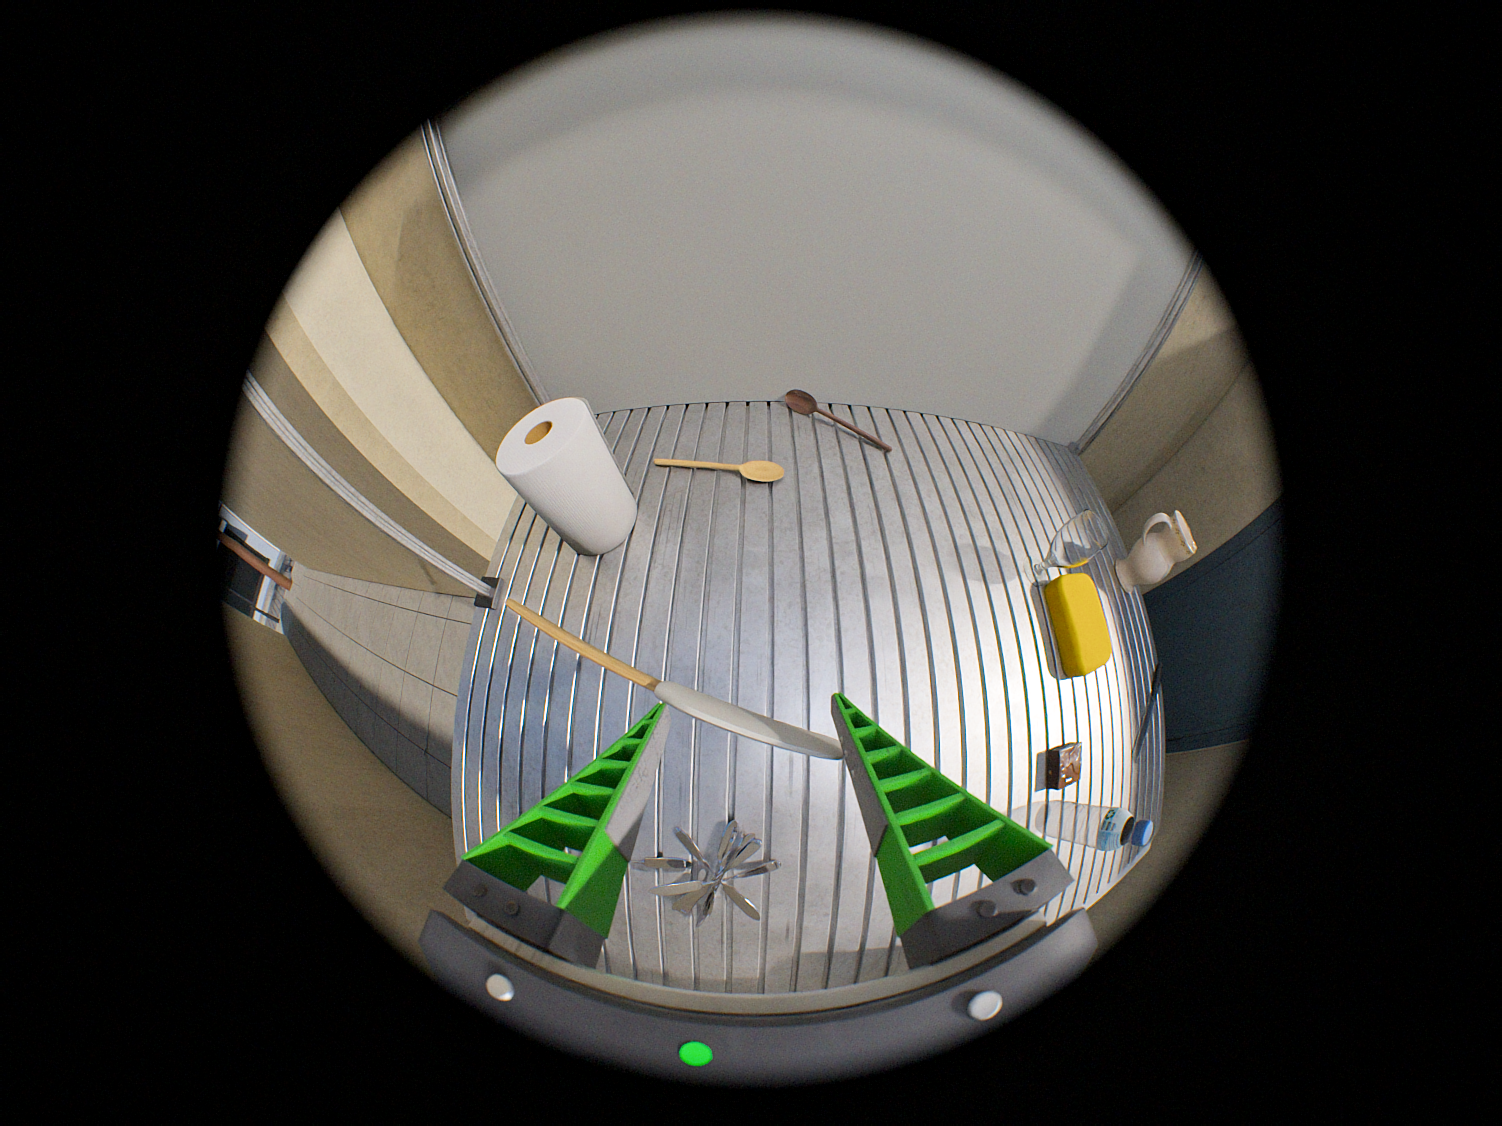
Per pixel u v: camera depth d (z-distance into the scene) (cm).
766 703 36.4
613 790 7.4
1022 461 56.7
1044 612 39.4
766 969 16.0
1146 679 27.6
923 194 21.8
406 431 42.9
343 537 62.5
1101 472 72.6
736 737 34.4
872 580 43.7
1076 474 55.3
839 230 30.7
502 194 16.8
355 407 25.4
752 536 47.8
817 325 47.3
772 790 30.9
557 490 32.6
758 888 23.9
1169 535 24.5
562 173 17.8
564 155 15.0
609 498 40.7
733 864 24.3
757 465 53.8
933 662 37.5
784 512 49.7
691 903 21.3
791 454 56.0
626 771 8.4
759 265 37.5
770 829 28.8
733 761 33.8
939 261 31.6
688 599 43.2
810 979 14.3
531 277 33.1
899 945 16.1
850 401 62.6
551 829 6.0
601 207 25.3
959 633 39.0
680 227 30.9
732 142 18.3
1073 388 44.0
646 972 14.4
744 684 37.5
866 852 25.6
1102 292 20.8
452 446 60.6
